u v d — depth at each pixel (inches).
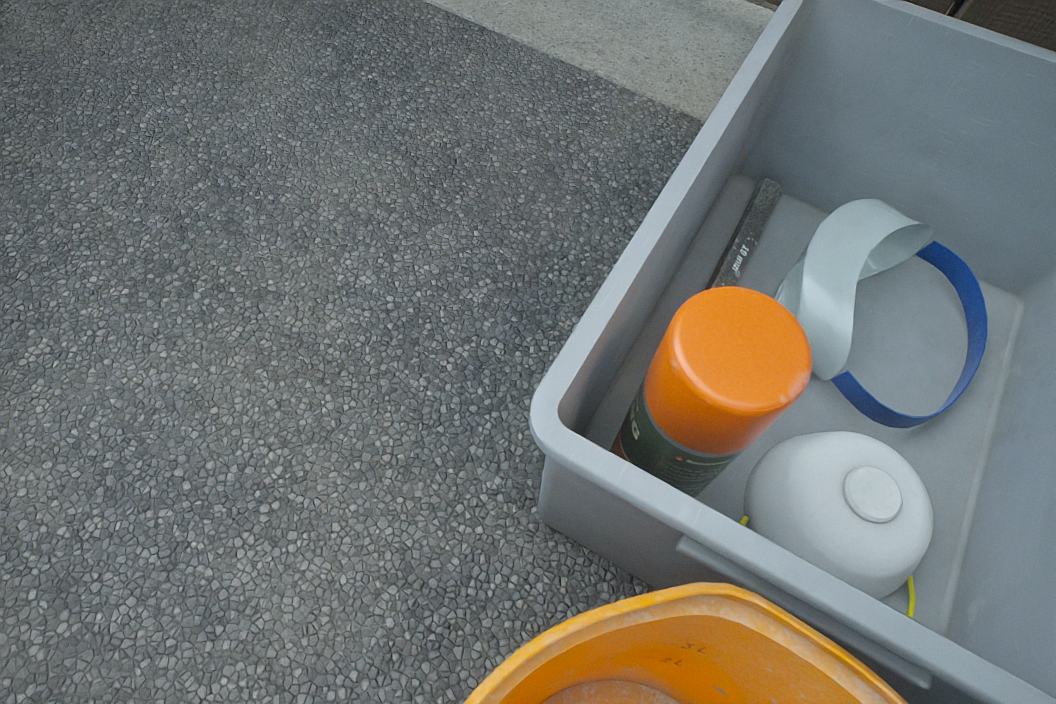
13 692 14.65
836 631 10.80
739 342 10.39
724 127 14.04
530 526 16.88
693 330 10.45
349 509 16.88
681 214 14.04
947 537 17.09
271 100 23.71
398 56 25.13
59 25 25.01
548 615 15.88
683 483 13.31
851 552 14.71
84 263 20.07
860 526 14.83
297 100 23.78
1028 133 16.98
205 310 19.45
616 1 27.43
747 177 22.62
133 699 14.66
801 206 22.26
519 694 10.24
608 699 14.92
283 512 16.76
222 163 22.21
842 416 18.60
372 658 15.26
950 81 16.94
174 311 19.39
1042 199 18.09
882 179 20.05
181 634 15.32
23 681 14.75
